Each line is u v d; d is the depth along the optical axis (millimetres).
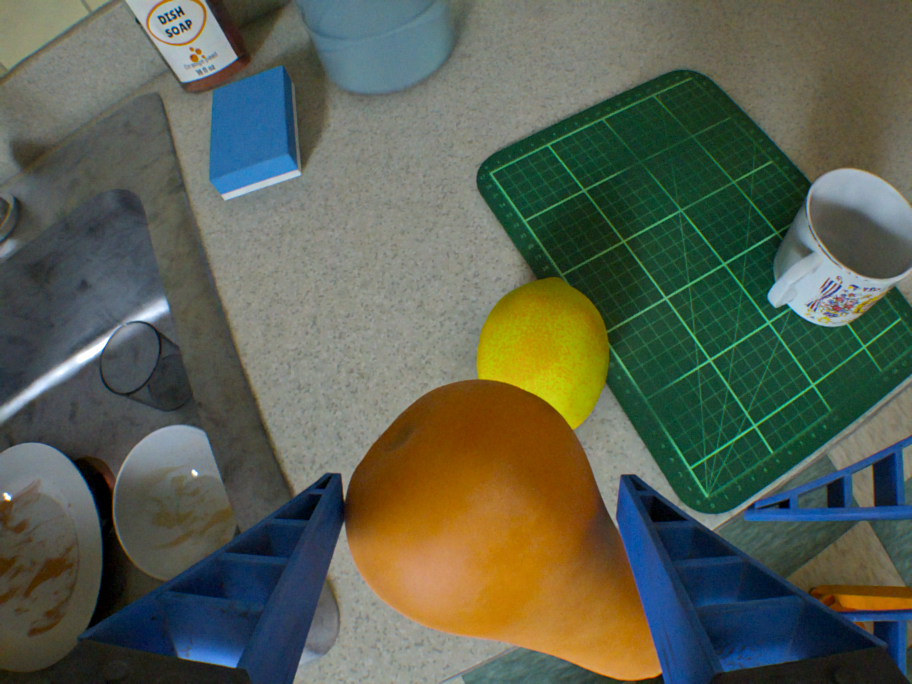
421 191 442
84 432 618
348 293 417
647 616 117
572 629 142
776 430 338
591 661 153
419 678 316
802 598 94
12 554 567
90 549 542
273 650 93
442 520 125
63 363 637
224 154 450
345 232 437
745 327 365
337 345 403
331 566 348
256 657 85
